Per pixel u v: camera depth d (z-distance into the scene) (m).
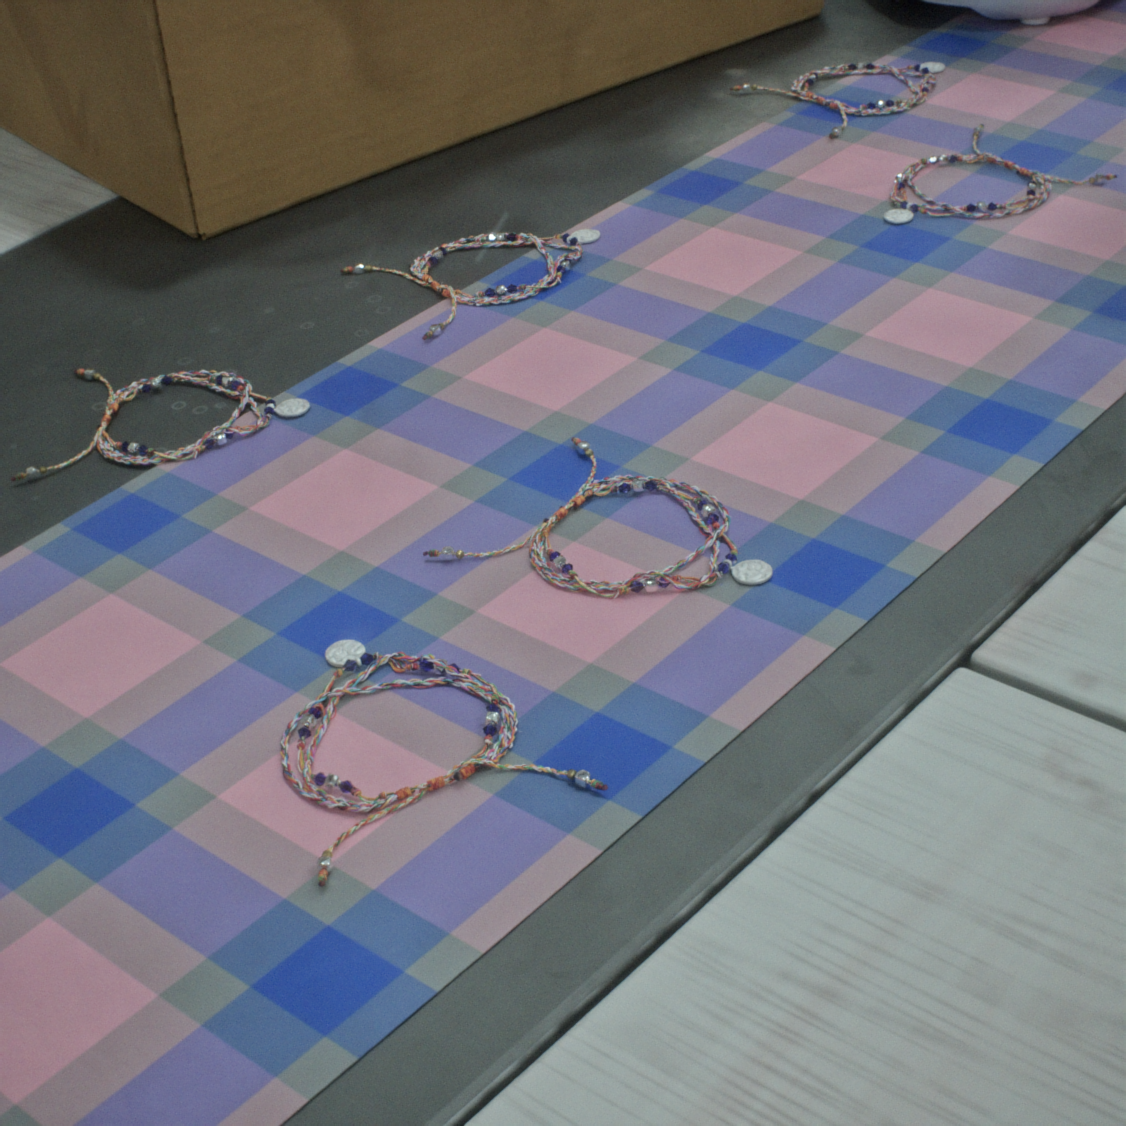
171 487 0.683
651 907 0.496
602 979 0.478
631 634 0.590
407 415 0.710
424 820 0.529
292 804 0.539
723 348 0.731
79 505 0.680
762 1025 0.460
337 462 0.687
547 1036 0.465
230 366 0.755
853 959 0.474
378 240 0.839
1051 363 0.703
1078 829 0.505
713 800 0.527
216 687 0.585
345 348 0.759
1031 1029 0.450
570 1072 0.453
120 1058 0.465
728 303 0.761
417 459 0.684
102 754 0.563
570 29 0.929
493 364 0.736
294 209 0.875
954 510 0.630
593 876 0.507
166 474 0.691
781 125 0.906
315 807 0.537
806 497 0.644
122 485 0.689
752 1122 0.436
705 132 0.908
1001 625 0.588
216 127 0.832
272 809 0.538
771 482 0.653
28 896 0.515
